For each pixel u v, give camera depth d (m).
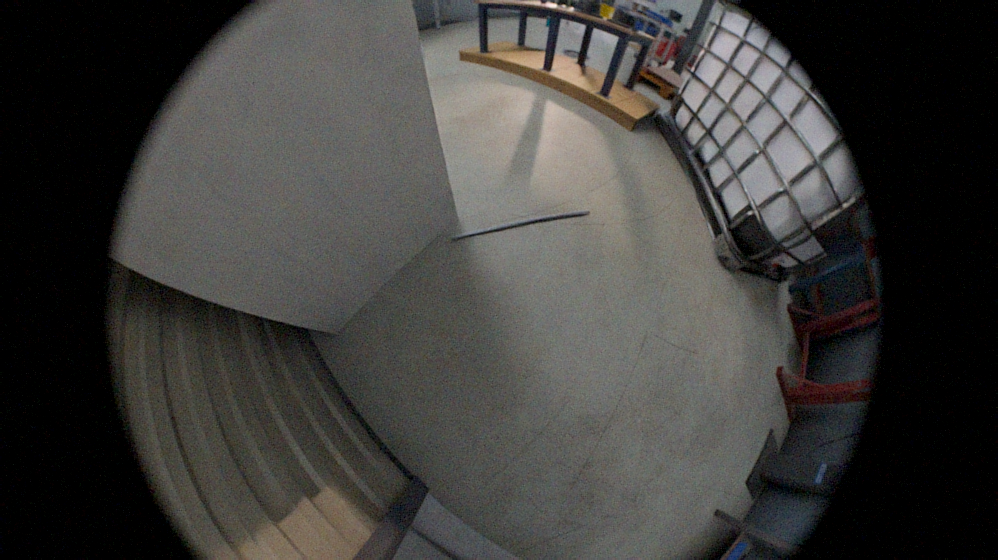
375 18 0.112
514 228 0.766
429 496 0.557
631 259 0.745
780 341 0.656
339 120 0.235
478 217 0.776
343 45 0.126
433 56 1.261
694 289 0.722
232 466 0.142
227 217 0.176
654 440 0.594
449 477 0.579
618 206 0.801
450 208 0.685
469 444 0.606
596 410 0.627
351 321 0.689
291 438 0.326
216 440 0.141
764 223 0.444
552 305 0.704
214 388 0.203
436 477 0.578
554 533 0.521
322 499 0.276
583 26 2.179
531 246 0.750
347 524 0.269
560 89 1.012
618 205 0.802
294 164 0.231
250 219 0.220
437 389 0.644
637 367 0.656
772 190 0.355
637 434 0.603
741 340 0.668
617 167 0.859
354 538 0.249
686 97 0.635
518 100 0.986
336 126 0.240
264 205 0.230
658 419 0.611
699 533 0.438
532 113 0.949
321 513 0.240
